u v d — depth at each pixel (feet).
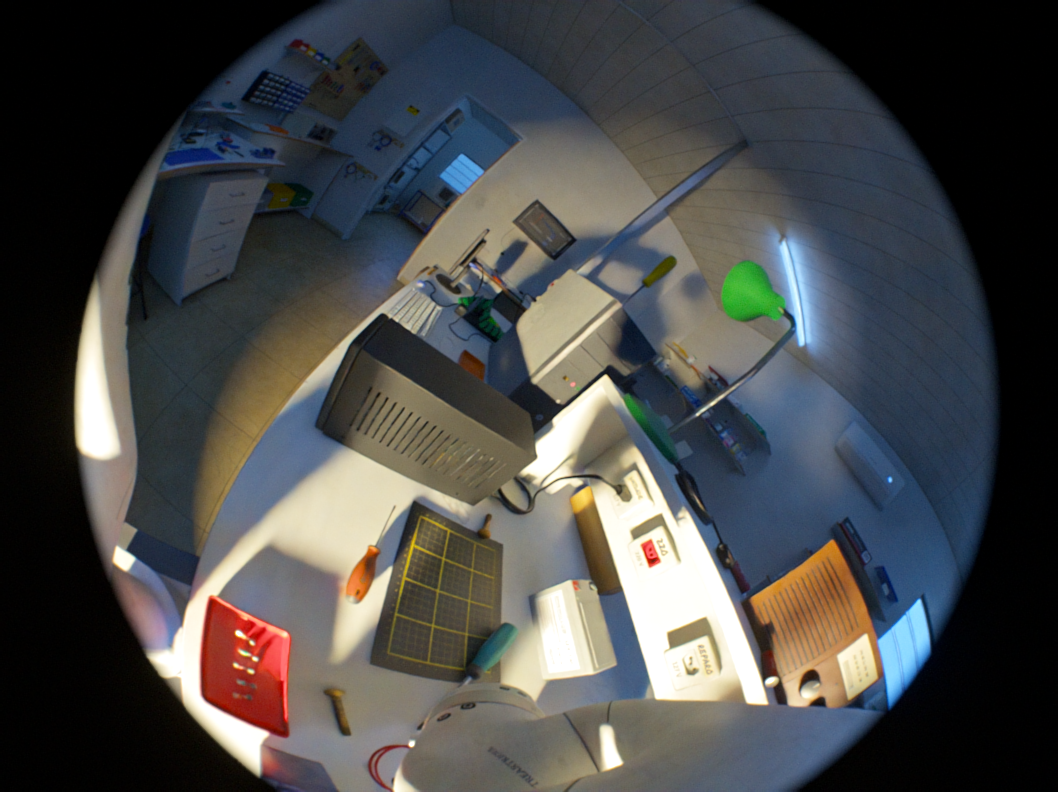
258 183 1.843
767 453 6.903
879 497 3.112
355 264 6.989
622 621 1.655
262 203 3.529
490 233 8.292
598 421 1.770
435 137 11.239
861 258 2.186
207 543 0.359
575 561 1.814
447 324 2.864
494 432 1.153
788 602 0.547
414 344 1.109
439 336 2.540
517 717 0.250
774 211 3.728
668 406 10.936
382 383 0.924
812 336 5.540
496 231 8.280
